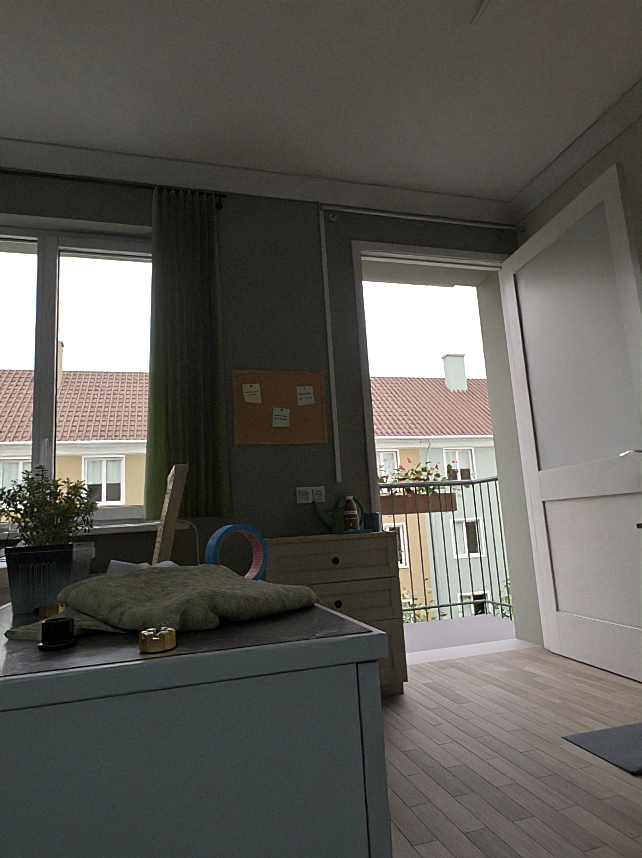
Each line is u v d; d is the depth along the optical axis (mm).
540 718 2143
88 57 2284
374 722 433
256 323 2994
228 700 404
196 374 2776
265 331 3000
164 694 393
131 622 484
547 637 3199
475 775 1705
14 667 396
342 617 522
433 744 1958
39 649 450
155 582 559
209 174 3019
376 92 2564
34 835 357
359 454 3024
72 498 748
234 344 2937
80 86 2427
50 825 360
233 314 2966
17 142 2719
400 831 1425
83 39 2200
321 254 3181
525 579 3453
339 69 2422
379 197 3315
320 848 403
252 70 2399
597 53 2421
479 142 2951
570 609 2972
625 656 2576
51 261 2850
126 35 2194
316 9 2134
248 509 2801
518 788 1608
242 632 477
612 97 2686
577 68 2496
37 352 2772
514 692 2473
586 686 2496
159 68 2359
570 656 2959
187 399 2754
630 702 2257
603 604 2728
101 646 453
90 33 2176
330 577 2509
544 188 3307
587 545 2831
